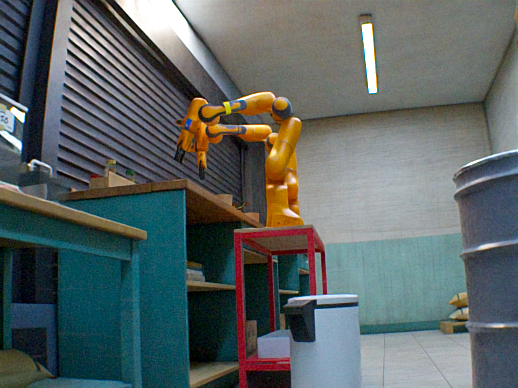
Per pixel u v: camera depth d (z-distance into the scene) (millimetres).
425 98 5817
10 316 1637
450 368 2533
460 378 2192
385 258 5831
